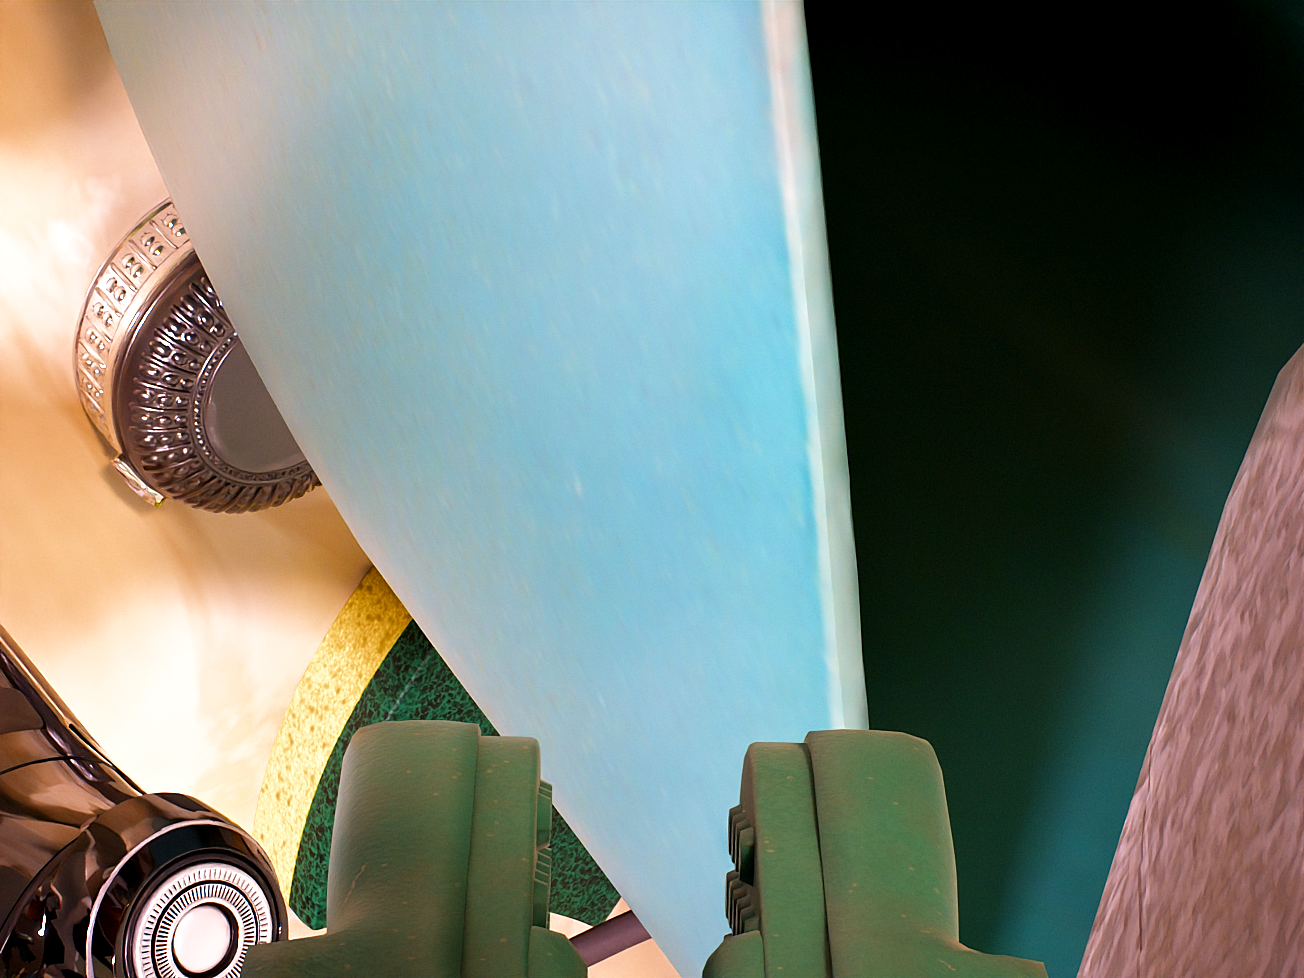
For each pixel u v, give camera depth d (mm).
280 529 680
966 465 491
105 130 607
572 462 377
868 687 463
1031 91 545
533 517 399
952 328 511
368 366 438
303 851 702
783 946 173
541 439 384
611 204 335
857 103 544
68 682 670
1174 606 469
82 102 601
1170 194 528
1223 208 525
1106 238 522
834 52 551
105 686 676
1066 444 493
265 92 432
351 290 431
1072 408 498
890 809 184
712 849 389
